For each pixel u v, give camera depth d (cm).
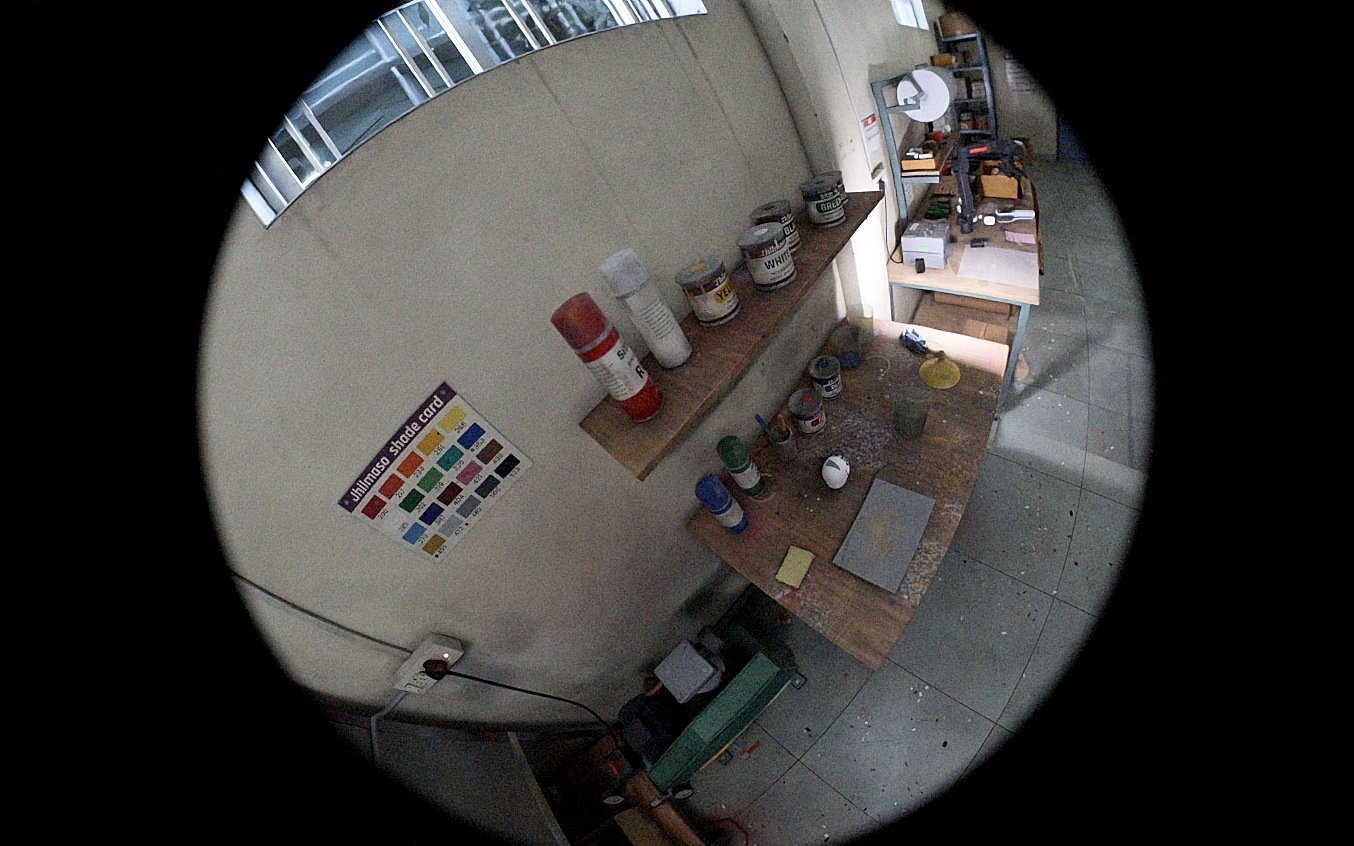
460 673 53.0
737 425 95.3
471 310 45.7
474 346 47.6
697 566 105.2
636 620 94.1
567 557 70.5
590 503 70.5
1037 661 59.3
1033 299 81.0
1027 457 110.2
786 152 77.4
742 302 63.8
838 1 71.7
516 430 55.9
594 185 51.4
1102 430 88.7
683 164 60.4
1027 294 83.7
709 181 65.5
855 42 84.3
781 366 100.8
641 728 64.3
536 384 56.1
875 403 87.5
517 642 67.2
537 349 54.5
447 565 52.4
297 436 31.6
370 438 39.8
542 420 58.6
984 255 107.0
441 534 50.4
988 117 204.5
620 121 49.6
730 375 51.8
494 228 44.0
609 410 59.8
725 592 125.5
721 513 73.1
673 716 72.1
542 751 86.9
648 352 69.1
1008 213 107.3
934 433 72.0
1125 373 90.2
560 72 39.8
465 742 53.3
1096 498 77.1
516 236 46.5
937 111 98.3
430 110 31.1
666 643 110.8
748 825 65.8
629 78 47.0
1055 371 121.7
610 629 87.6
